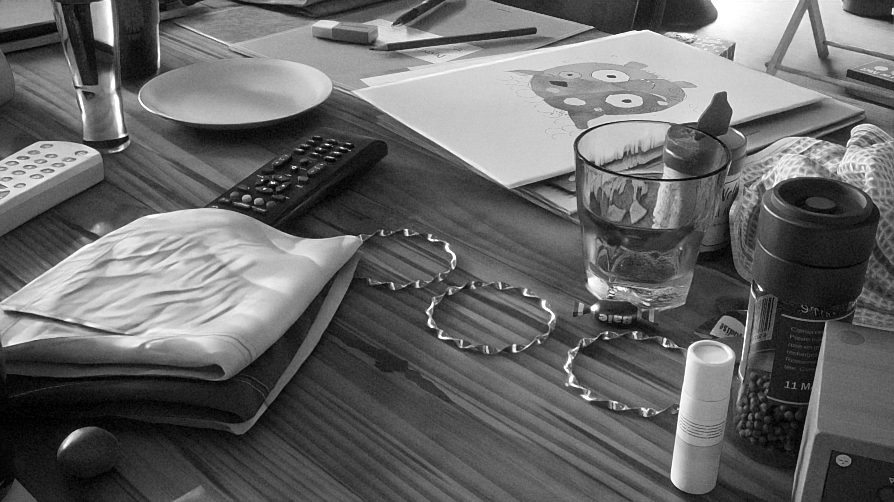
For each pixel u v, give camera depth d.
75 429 0.497
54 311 0.540
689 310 0.595
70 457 0.446
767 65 3.177
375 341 0.565
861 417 0.376
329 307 0.580
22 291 0.559
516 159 0.737
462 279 0.624
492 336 0.570
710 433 0.444
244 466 0.475
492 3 1.144
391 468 0.474
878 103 3.063
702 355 0.437
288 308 0.539
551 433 0.497
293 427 0.499
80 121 0.841
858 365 0.405
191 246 0.595
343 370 0.541
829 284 0.429
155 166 0.765
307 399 0.519
